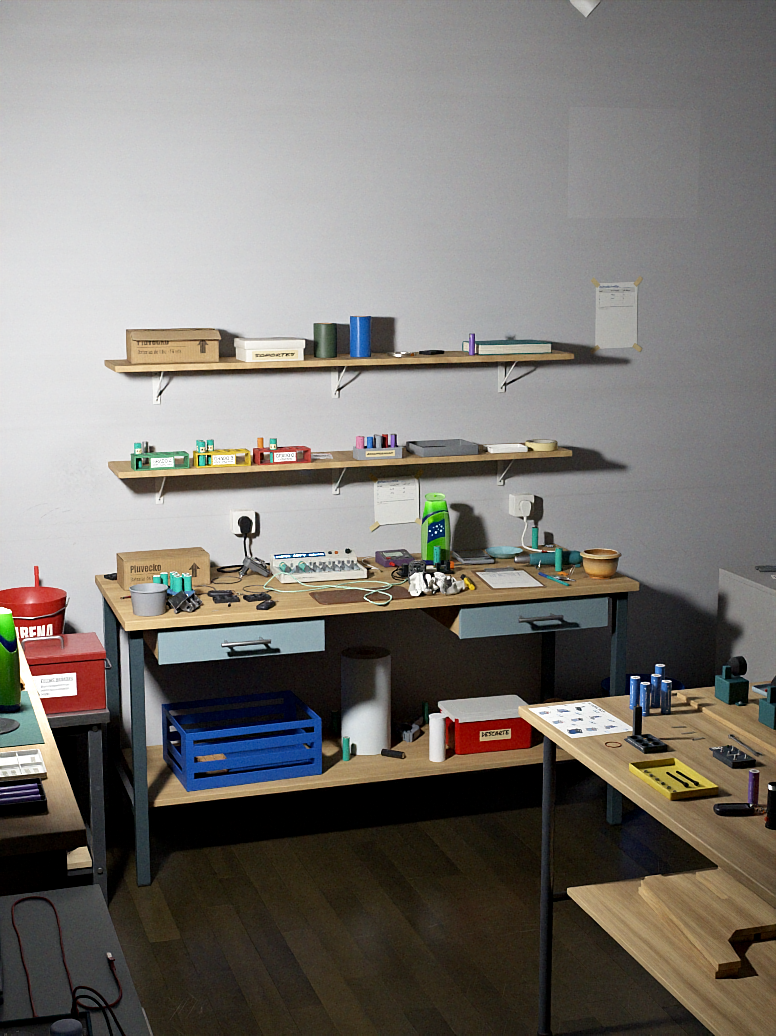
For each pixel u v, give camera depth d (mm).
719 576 5120
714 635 5364
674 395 5155
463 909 4135
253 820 4758
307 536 4846
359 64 4638
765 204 5135
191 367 4414
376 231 4743
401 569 4631
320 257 4704
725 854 2574
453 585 4387
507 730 4707
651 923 3231
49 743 2854
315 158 4646
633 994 3676
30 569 4599
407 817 4781
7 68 4335
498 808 4855
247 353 4466
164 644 4159
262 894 4229
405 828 4694
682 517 5244
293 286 4694
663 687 3308
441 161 4768
